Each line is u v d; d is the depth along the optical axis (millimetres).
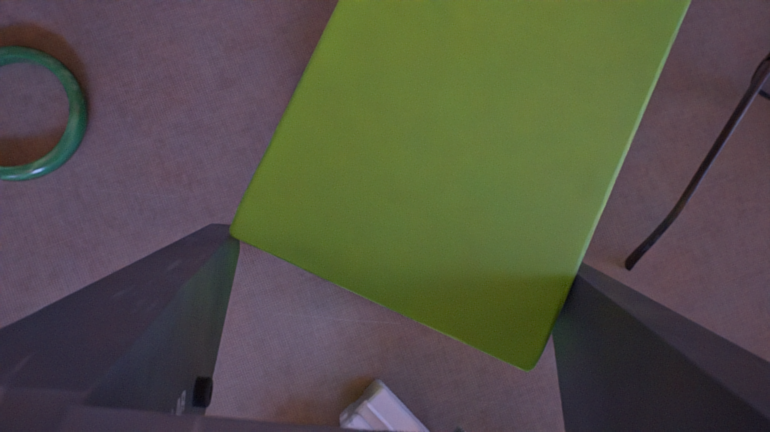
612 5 159
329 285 368
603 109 157
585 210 154
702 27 401
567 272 153
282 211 148
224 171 367
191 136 367
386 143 151
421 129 152
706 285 388
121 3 370
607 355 133
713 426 95
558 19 158
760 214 395
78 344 81
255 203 147
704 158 357
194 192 365
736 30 403
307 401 361
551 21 157
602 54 158
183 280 112
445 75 154
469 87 154
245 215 147
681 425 103
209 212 365
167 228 362
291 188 148
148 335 91
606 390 131
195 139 367
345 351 366
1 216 354
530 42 156
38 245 355
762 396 91
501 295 151
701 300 387
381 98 152
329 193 149
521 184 153
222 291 149
